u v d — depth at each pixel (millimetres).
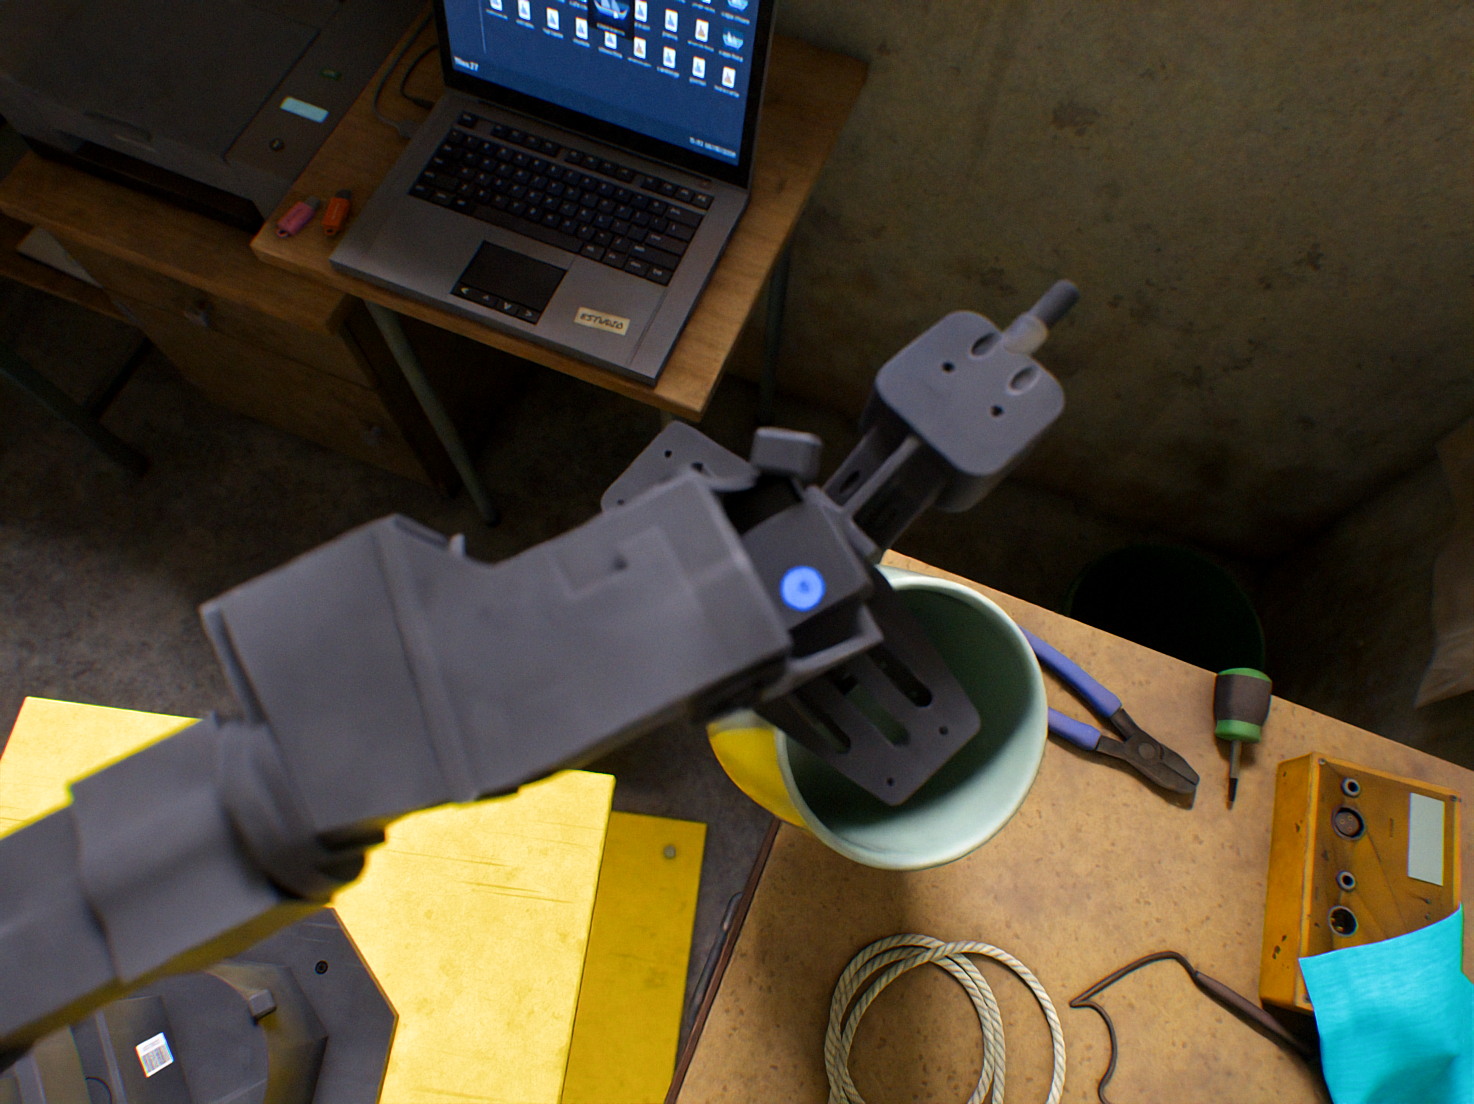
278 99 993
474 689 193
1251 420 1297
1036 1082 586
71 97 980
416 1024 598
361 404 1301
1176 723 669
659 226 899
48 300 1693
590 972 1341
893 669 322
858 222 1244
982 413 275
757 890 618
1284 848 624
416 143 922
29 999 188
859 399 1619
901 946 610
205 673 1474
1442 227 945
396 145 941
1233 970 614
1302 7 815
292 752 190
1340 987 567
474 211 900
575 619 196
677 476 214
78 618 1495
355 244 878
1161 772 643
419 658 193
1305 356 1160
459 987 606
